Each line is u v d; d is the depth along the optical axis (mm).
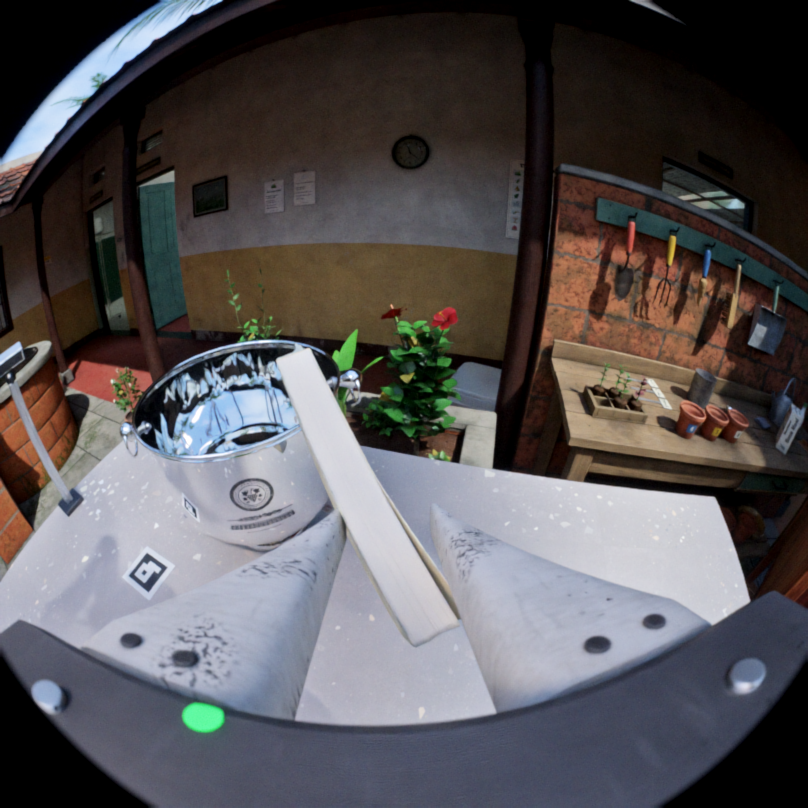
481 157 2046
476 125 1911
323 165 2315
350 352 1325
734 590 341
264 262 2894
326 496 438
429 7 673
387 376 2827
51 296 2905
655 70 1109
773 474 710
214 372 504
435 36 1496
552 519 537
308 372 173
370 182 2333
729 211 3327
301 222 2623
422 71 1721
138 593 363
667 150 1526
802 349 841
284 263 2860
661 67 1059
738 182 1355
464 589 78
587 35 1140
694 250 899
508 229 2288
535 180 1015
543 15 557
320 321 3086
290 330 3211
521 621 52
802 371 886
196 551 453
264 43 860
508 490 598
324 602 87
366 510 134
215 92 1962
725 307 943
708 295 978
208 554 453
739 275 826
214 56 837
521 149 1934
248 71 1826
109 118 1021
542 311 1315
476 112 1849
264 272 2948
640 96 1340
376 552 124
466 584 78
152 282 3661
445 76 1716
